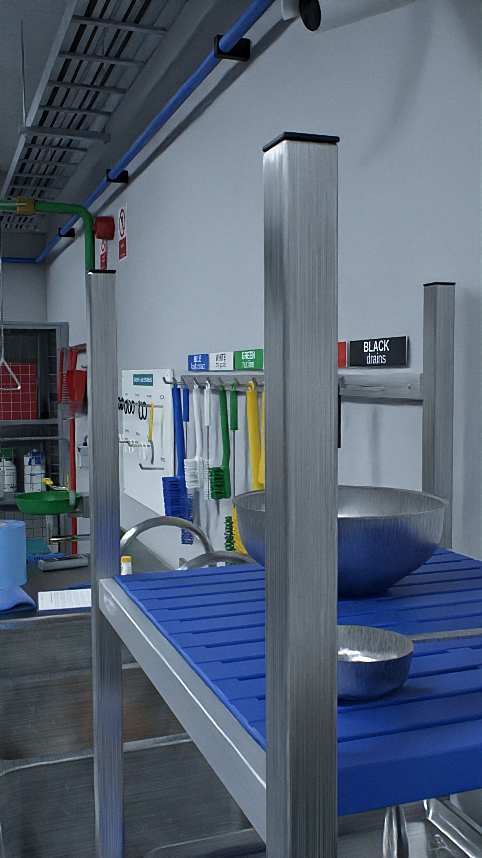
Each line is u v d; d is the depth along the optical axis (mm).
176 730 2065
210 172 2226
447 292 1151
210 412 2107
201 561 1620
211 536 2311
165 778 1613
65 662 2409
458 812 1167
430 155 1247
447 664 695
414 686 646
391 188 1355
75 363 4155
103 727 1026
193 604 881
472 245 1157
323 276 446
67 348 4334
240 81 1993
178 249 2537
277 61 1780
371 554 842
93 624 1030
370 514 1051
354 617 830
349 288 1501
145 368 2982
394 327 1358
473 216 1153
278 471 454
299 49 1674
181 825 1626
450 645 743
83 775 1560
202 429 2361
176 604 881
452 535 1222
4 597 2580
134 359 3143
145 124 2876
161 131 2682
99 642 1018
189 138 2396
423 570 1028
